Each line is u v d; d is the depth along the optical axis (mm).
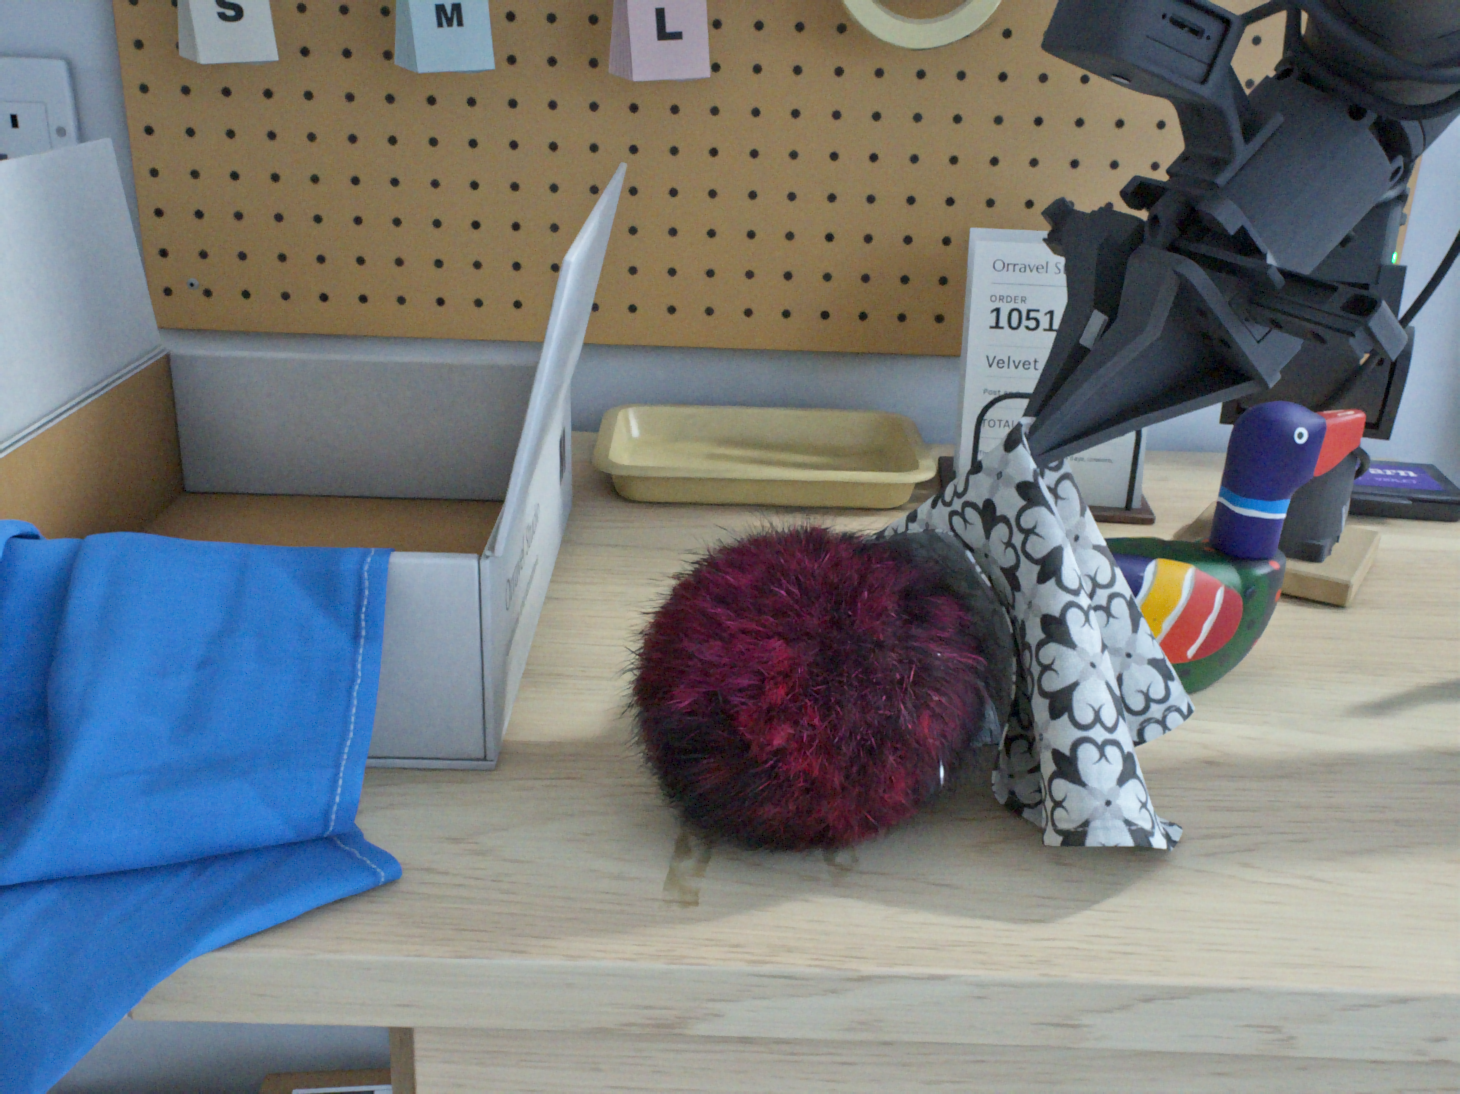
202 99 878
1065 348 495
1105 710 466
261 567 499
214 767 468
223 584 497
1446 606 716
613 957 432
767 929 448
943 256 908
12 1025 419
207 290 921
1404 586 739
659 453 900
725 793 462
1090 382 478
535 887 465
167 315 927
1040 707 473
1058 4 456
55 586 497
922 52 865
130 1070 1171
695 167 890
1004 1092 466
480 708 524
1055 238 559
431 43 823
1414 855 501
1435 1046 438
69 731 461
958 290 916
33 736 493
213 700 485
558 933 442
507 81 873
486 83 873
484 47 824
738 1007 435
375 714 524
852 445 927
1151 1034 437
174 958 421
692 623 472
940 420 968
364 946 434
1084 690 465
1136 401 494
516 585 576
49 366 651
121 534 502
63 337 666
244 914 434
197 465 794
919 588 480
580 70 870
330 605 496
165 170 894
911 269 912
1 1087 418
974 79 870
